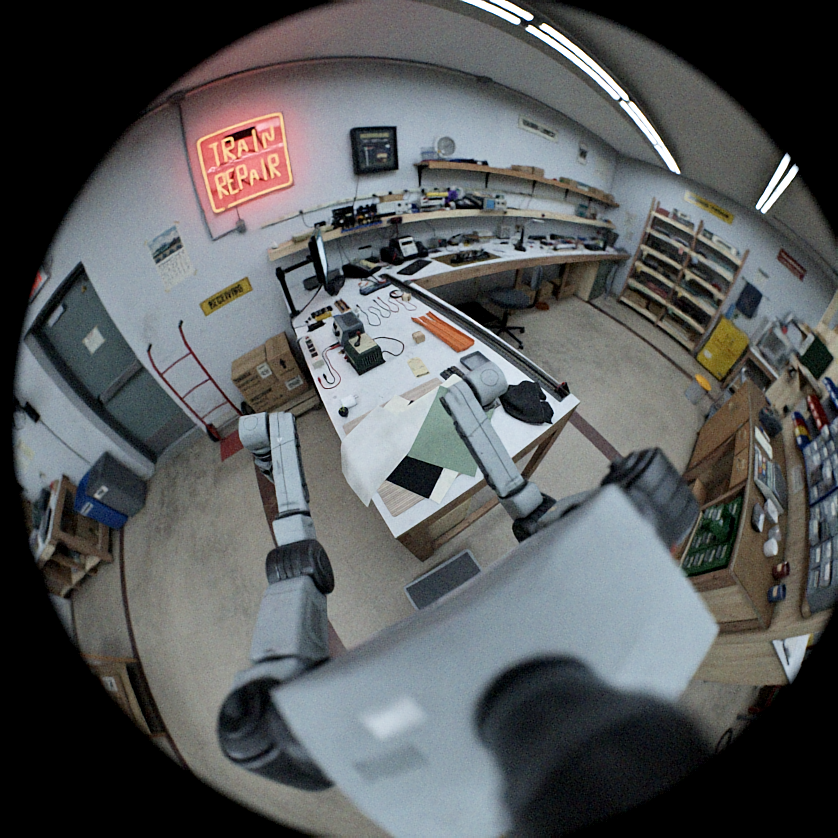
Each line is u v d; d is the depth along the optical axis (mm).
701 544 762
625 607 91
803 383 578
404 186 1516
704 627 67
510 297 2181
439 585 1060
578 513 143
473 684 75
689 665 54
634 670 66
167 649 579
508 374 960
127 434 1201
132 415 1213
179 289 975
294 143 798
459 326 1157
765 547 392
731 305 1892
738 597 376
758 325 1626
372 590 1220
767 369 1494
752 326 1737
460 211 1705
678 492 148
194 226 778
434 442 766
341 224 1341
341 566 1293
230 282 1254
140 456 1358
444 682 76
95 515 715
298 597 207
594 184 2386
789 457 596
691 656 58
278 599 201
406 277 1561
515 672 77
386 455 738
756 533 455
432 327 1138
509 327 2552
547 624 92
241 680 92
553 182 1882
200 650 711
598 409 2038
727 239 1451
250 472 1634
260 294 1491
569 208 2590
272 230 1209
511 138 1459
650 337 2937
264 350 1669
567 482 1632
